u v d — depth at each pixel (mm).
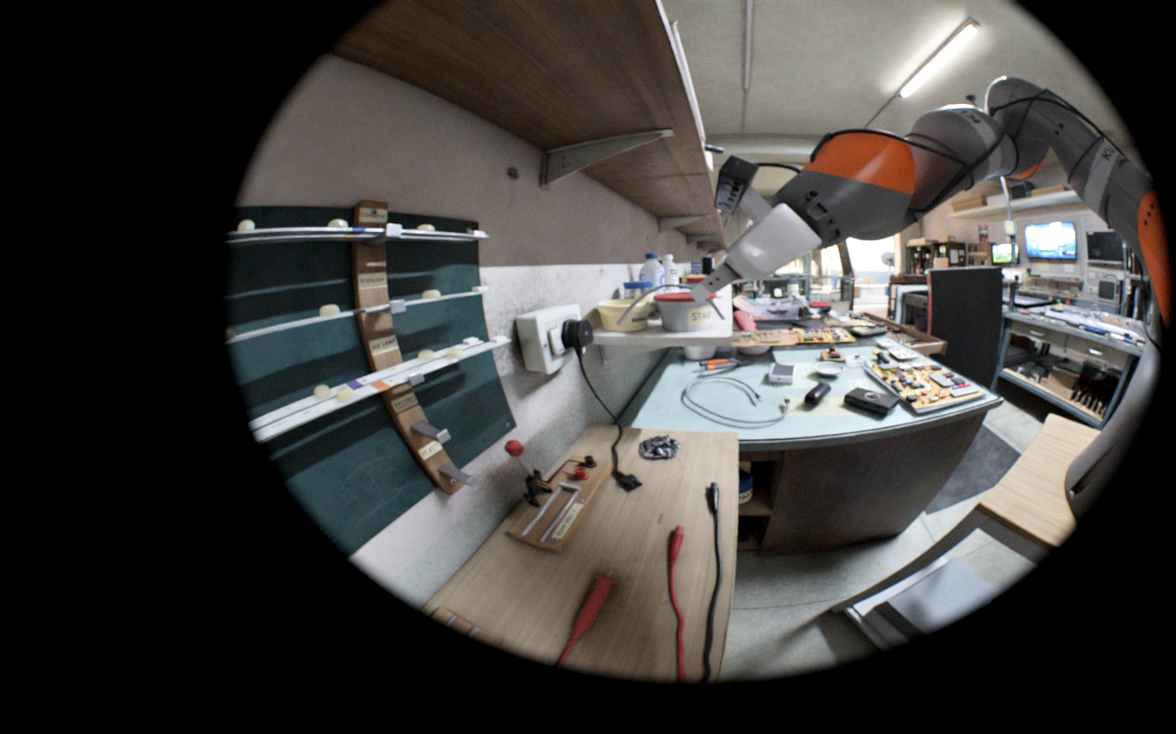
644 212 862
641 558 159
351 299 100
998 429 903
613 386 584
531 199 330
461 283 218
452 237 168
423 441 129
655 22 112
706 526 214
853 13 637
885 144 229
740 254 203
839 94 1658
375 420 98
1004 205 2343
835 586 338
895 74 1167
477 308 239
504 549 129
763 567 514
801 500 509
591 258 518
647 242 896
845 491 494
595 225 532
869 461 476
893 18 561
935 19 399
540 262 361
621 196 664
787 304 1922
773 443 467
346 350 90
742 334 1033
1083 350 510
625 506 246
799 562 511
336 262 85
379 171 109
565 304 425
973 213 3160
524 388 304
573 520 197
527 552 136
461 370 206
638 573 136
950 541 132
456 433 177
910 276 4102
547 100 205
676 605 90
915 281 4106
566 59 144
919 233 5388
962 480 664
